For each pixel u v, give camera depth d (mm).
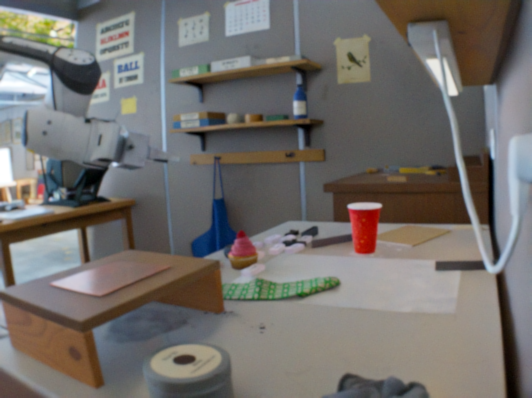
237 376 455
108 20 2893
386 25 2161
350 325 592
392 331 562
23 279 3451
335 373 458
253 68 2233
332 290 745
